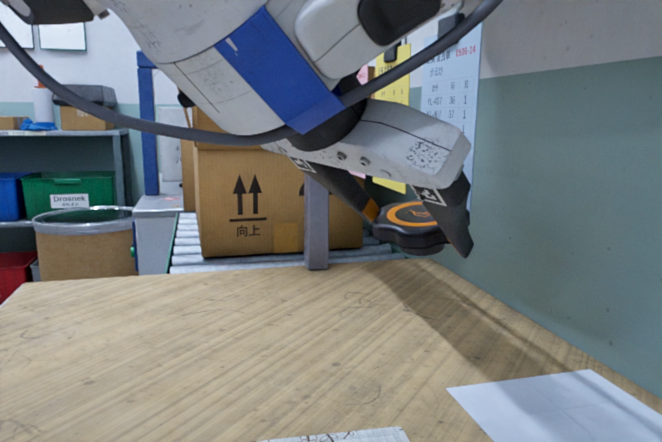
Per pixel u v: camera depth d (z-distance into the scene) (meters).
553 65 0.629
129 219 2.051
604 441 0.425
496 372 0.538
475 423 0.448
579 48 0.585
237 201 0.976
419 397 0.489
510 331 0.642
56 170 2.831
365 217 0.377
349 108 0.250
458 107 0.391
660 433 0.436
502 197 0.744
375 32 0.202
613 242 0.547
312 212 0.866
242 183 0.971
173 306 0.715
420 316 0.688
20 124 2.545
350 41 0.202
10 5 0.251
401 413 0.462
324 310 0.706
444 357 0.571
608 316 0.558
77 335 0.618
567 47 0.604
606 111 0.549
